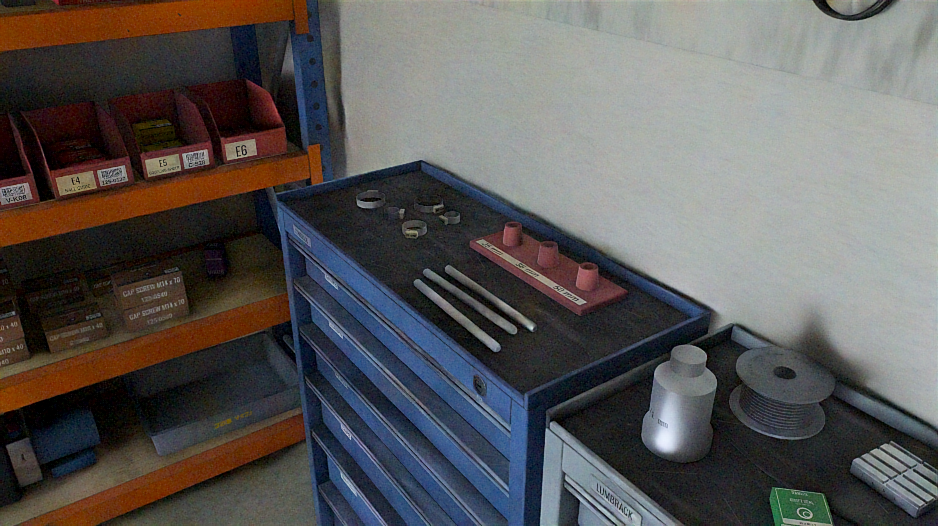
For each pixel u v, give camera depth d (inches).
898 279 31.23
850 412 33.12
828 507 27.35
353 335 49.07
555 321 39.81
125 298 67.48
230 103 74.52
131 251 82.13
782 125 33.74
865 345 33.23
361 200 54.38
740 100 35.18
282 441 80.24
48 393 63.90
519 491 35.94
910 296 31.00
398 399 48.16
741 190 36.45
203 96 72.81
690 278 40.63
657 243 41.96
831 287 33.85
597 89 42.64
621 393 34.34
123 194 61.31
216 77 80.38
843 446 31.18
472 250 47.23
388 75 61.91
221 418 77.74
